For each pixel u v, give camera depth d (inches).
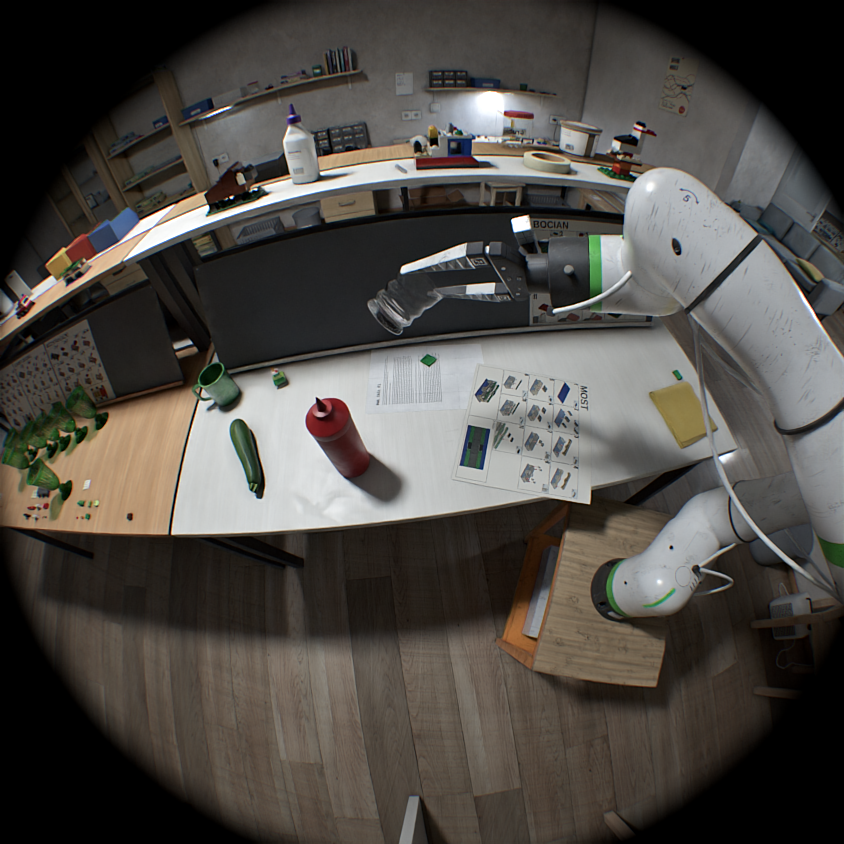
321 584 47.96
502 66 68.27
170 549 49.58
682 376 31.82
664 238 8.01
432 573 48.96
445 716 36.95
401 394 31.03
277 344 32.60
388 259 29.77
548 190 112.74
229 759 29.85
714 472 55.24
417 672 40.79
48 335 26.72
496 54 64.33
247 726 33.95
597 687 37.53
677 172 7.06
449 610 45.83
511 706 37.34
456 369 32.47
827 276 75.46
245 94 60.77
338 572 49.07
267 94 65.37
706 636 38.80
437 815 27.19
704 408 12.43
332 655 41.94
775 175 85.85
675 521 20.98
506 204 104.51
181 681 36.42
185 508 25.06
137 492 25.71
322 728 35.29
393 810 27.65
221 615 44.02
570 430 28.51
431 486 26.22
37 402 28.95
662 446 27.32
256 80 59.77
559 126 88.00
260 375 33.04
